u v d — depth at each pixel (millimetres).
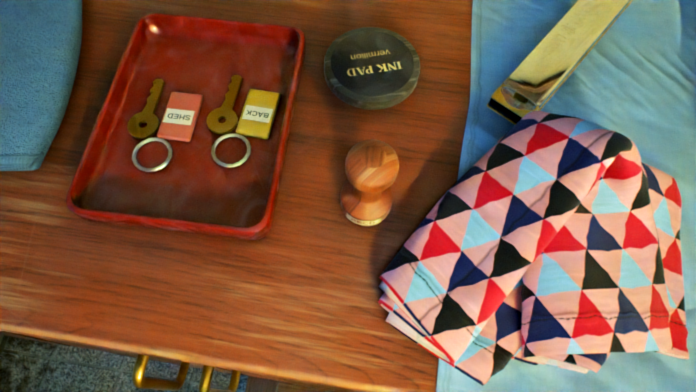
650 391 260
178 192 306
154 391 1232
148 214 299
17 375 1245
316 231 300
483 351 261
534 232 261
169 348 269
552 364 253
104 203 302
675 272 284
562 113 338
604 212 275
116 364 1259
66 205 305
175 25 357
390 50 336
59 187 311
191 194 305
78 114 335
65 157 320
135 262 290
